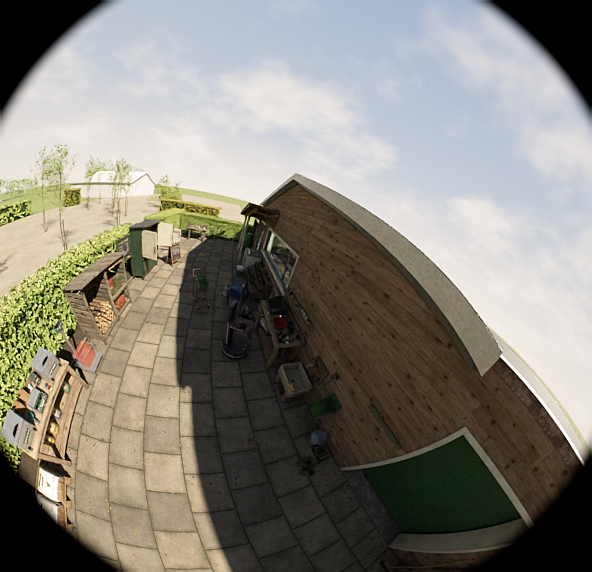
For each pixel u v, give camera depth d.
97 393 0.684
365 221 1.676
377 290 1.689
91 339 1.196
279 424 1.928
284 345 2.668
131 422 0.796
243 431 1.621
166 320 2.815
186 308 3.454
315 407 1.752
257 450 1.398
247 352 3.148
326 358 2.280
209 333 3.149
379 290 1.665
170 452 0.806
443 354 0.884
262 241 6.963
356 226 2.032
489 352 0.445
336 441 1.584
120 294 2.183
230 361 2.765
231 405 1.959
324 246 2.736
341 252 2.334
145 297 2.972
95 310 1.391
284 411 2.190
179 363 2.167
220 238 9.485
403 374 1.182
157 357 1.993
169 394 1.577
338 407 1.783
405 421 0.943
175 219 7.304
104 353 1.260
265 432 1.724
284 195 5.239
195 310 3.552
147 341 2.115
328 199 2.397
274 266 5.283
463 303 0.705
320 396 2.197
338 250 2.401
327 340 2.337
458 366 0.726
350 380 1.764
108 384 0.951
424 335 1.098
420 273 1.065
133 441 0.588
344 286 2.192
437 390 0.812
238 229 10.127
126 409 0.894
